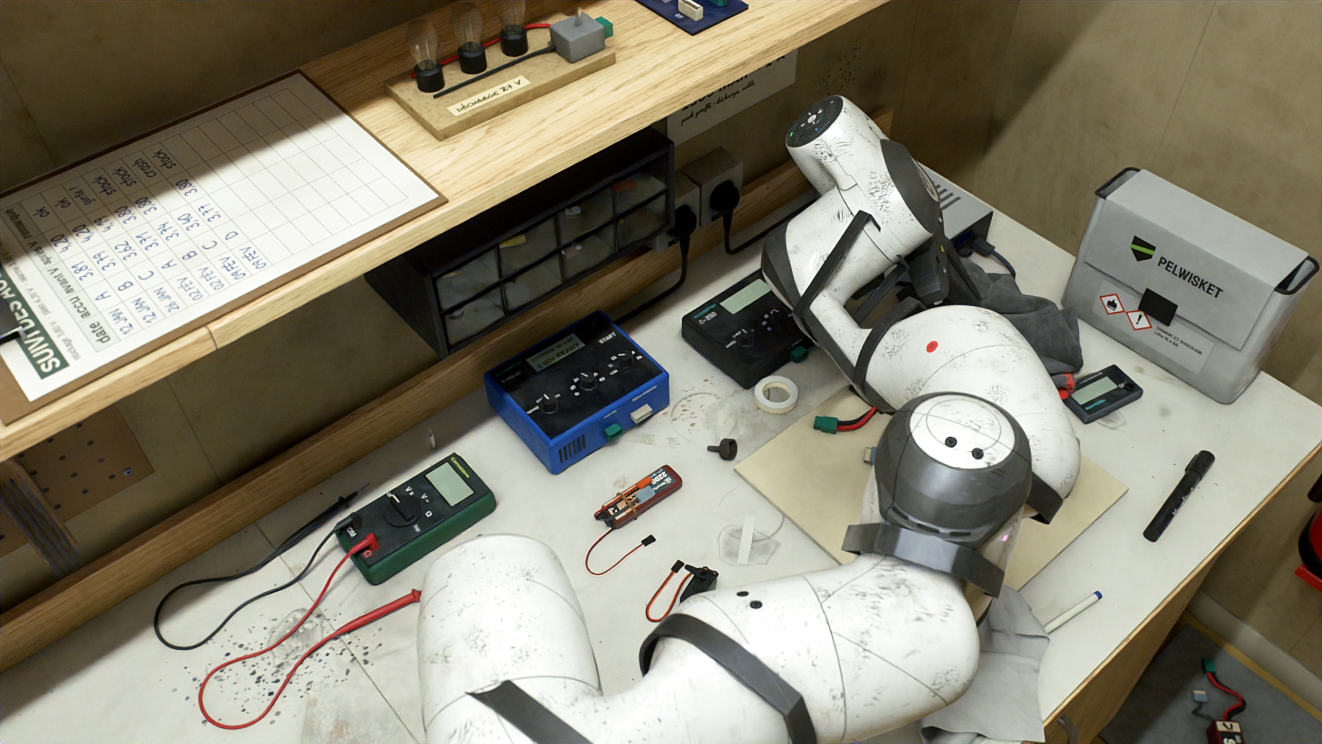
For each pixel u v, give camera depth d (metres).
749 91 1.364
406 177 0.833
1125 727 1.912
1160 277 1.253
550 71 0.907
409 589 1.144
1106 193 1.286
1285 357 1.644
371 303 1.166
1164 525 1.167
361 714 1.055
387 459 1.255
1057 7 1.647
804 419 1.273
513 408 1.230
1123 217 1.249
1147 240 1.241
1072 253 1.859
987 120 1.845
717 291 1.426
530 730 0.633
